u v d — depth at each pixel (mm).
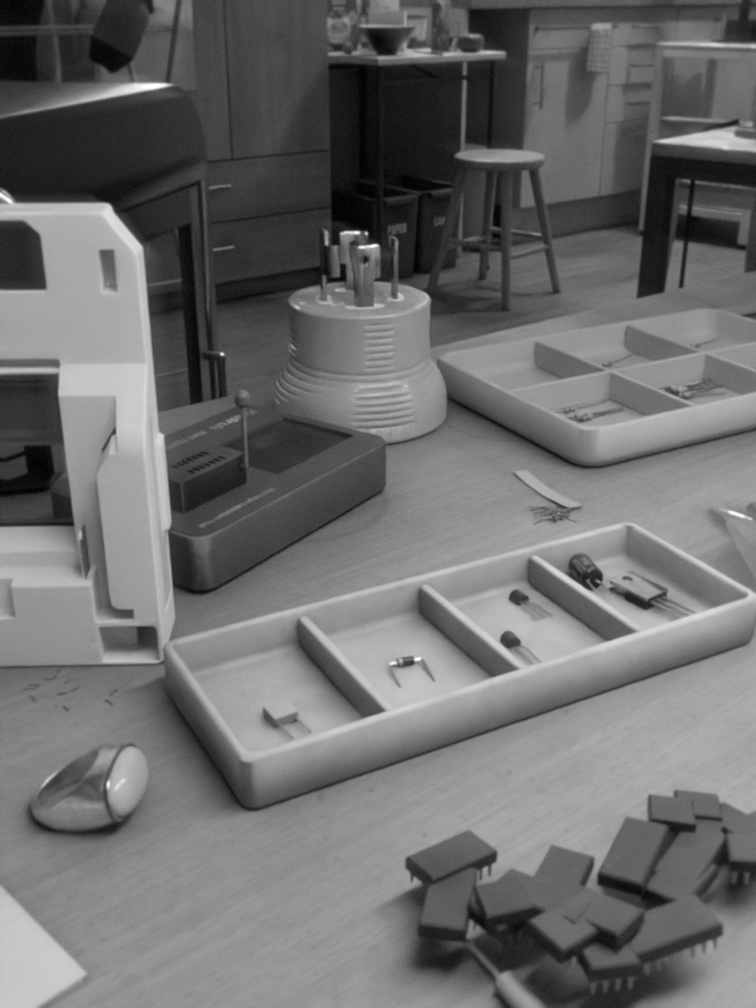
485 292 3852
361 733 283
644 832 248
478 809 277
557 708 316
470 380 528
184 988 228
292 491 399
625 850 243
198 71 3389
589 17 4353
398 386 494
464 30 4003
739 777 288
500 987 224
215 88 3441
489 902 226
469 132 4562
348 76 4447
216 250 3583
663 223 1434
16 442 326
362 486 435
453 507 438
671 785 286
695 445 497
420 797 282
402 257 3995
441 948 237
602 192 4718
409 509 437
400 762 294
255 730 300
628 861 240
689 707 317
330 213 3853
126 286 304
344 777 286
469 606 360
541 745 301
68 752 298
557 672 309
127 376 312
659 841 245
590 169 4629
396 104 4382
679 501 443
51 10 2440
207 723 289
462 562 396
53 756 297
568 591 354
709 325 636
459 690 296
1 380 319
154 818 275
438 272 3781
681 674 332
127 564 322
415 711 289
